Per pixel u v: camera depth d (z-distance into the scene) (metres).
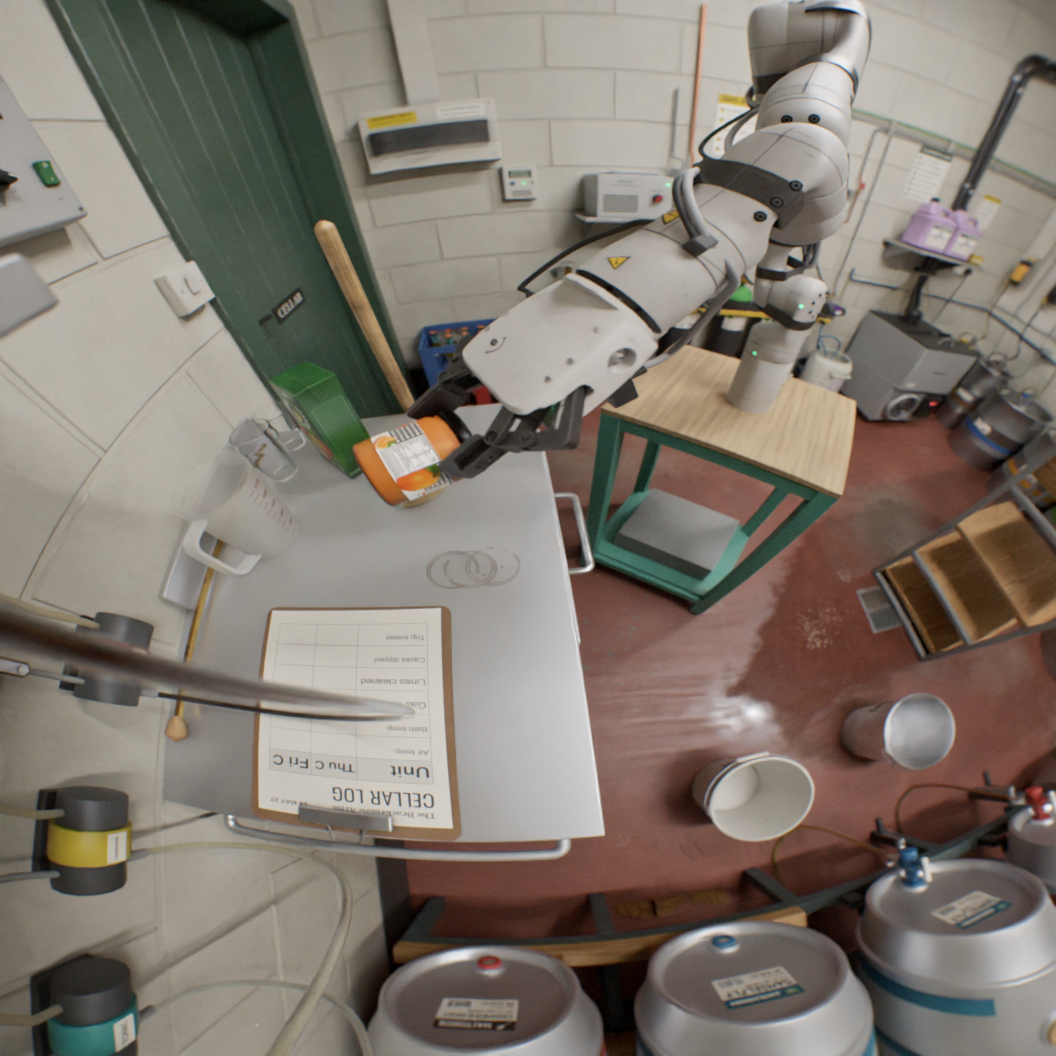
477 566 0.478
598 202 1.014
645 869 0.732
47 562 0.259
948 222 0.850
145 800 0.258
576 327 0.216
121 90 0.163
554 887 0.714
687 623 1.264
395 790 0.308
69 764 0.202
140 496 0.400
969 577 0.974
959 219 0.836
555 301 0.228
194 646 0.417
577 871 0.747
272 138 0.653
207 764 0.315
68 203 0.182
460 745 0.344
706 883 0.672
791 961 0.257
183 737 0.323
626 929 0.593
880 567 1.242
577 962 0.389
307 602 0.457
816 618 1.213
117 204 0.263
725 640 1.209
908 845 0.529
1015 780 0.632
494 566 0.478
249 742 0.339
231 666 0.401
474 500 0.543
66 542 0.284
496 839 0.274
